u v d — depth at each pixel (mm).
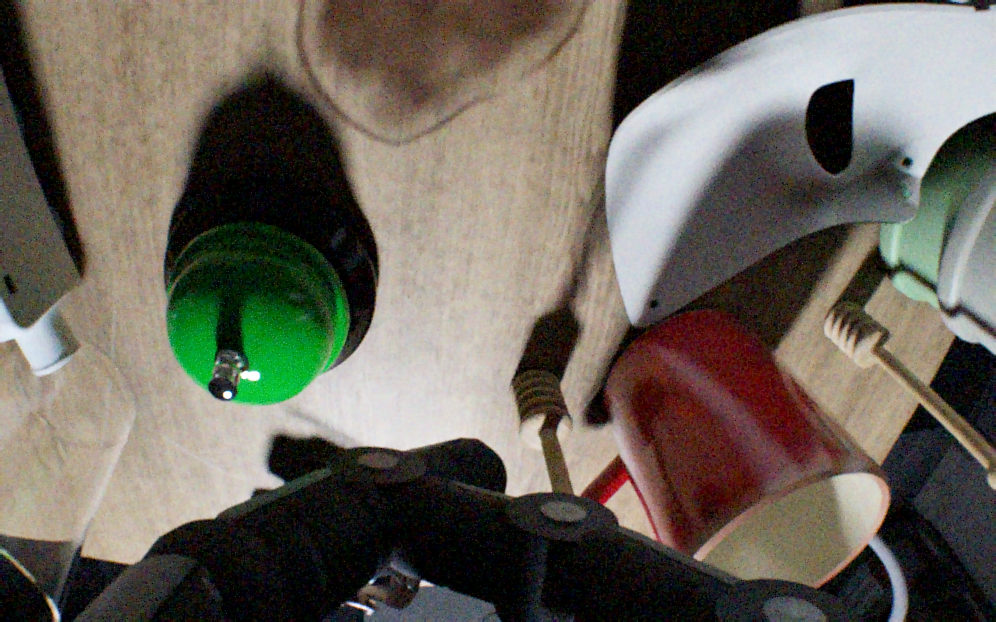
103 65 131
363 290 172
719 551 187
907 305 227
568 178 174
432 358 202
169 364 187
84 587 1375
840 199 180
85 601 1417
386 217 172
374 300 178
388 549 72
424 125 159
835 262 207
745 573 178
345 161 161
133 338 179
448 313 193
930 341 243
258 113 149
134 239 161
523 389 204
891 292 221
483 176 170
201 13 131
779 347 225
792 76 136
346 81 149
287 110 150
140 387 190
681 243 191
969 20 99
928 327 237
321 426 211
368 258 171
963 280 161
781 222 185
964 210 155
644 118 129
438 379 207
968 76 126
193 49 136
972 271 155
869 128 148
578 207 180
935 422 1520
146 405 195
